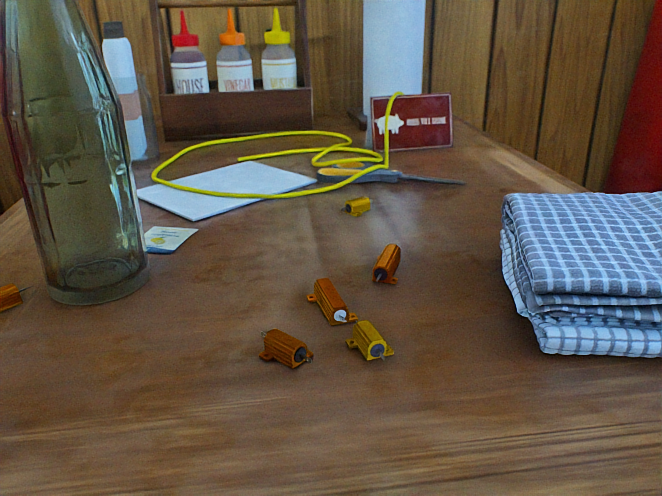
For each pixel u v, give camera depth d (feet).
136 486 0.949
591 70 4.244
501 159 2.804
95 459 1.007
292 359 1.228
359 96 4.095
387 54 3.388
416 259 1.751
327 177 2.452
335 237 1.926
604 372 1.209
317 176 2.497
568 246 1.323
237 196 2.277
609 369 1.218
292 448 1.022
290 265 1.729
